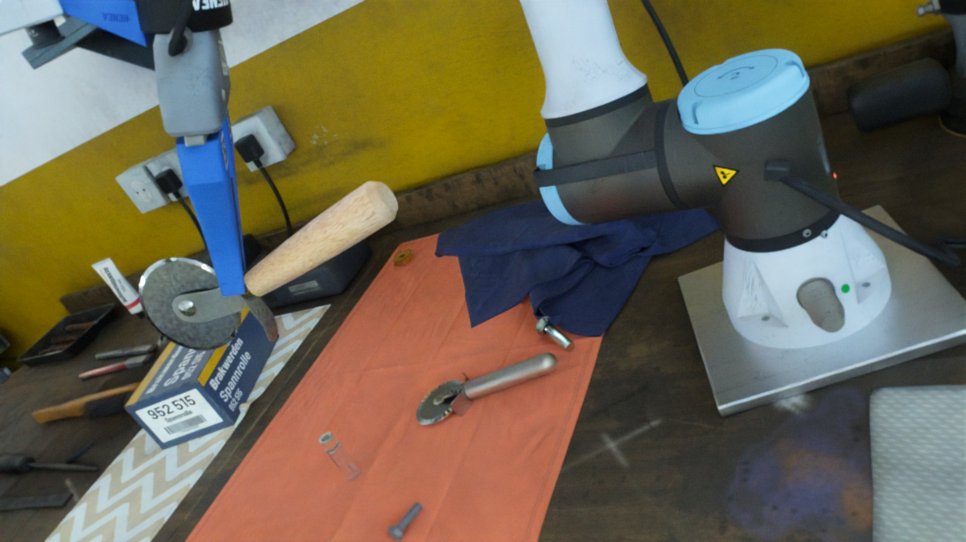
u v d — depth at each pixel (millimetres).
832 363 542
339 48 1099
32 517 980
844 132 821
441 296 951
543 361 680
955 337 511
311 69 1139
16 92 1405
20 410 1377
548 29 566
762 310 587
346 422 809
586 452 603
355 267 1134
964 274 567
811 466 493
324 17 1075
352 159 1219
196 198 394
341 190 1269
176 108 358
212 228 416
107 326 1552
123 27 374
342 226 425
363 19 1056
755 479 506
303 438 824
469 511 609
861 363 530
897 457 467
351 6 1050
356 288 1103
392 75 1096
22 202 1618
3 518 1020
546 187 622
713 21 893
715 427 561
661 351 663
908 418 487
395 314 969
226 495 801
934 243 571
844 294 546
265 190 1333
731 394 564
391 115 1140
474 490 627
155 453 964
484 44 1015
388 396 813
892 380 519
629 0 913
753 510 487
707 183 540
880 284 556
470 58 1035
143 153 1385
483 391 714
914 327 533
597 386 665
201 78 361
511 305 845
